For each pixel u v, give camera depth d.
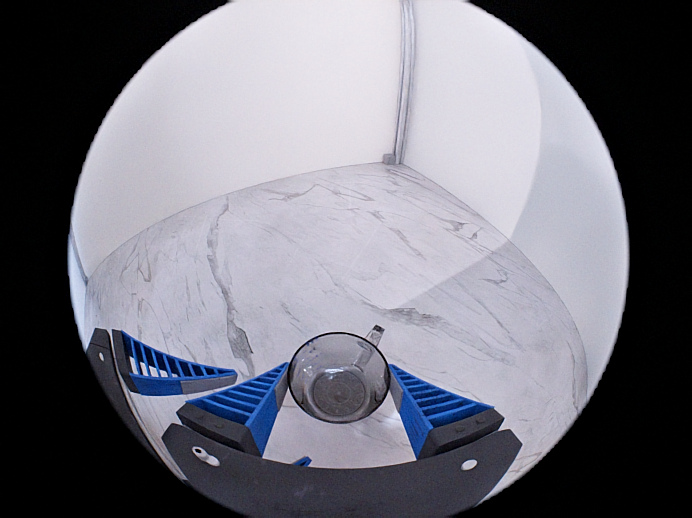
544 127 0.180
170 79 0.149
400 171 0.571
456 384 0.183
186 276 0.273
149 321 0.201
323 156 0.525
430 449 0.051
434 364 0.204
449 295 0.273
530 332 0.217
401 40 0.324
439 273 0.302
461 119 0.369
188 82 0.204
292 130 0.438
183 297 0.244
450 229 0.383
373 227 0.372
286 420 0.155
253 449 0.051
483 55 0.185
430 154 0.508
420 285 0.285
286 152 0.471
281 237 0.345
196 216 0.392
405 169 0.587
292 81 0.346
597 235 0.125
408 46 0.327
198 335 0.208
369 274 0.296
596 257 0.136
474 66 0.238
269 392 0.091
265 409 0.079
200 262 0.296
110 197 0.211
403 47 0.341
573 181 0.167
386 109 0.497
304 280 0.284
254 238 0.342
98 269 0.228
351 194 0.454
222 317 0.233
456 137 0.408
